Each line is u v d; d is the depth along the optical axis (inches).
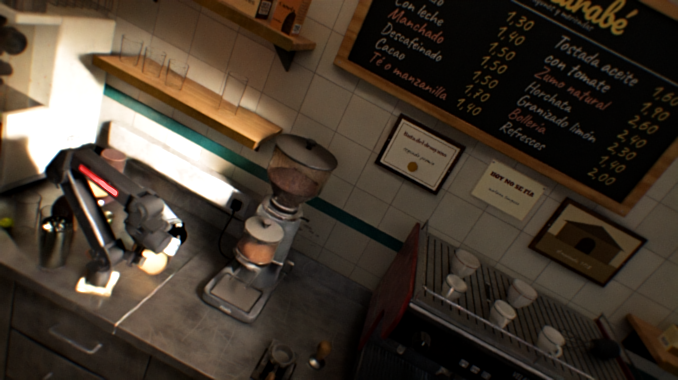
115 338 45.76
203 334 47.01
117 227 55.22
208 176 59.93
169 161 60.42
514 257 56.72
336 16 50.34
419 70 49.73
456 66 48.70
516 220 54.78
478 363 40.01
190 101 50.33
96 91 57.01
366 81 51.20
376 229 59.51
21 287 46.01
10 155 48.93
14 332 49.19
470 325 40.78
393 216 58.34
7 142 47.68
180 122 60.11
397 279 48.73
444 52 48.42
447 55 48.47
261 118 56.34
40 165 54.09
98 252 43.26
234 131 48.23
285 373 45.40
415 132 52.76
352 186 58.01
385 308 46.89
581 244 53.44
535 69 47.05
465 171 53.86
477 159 52.97
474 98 49.56
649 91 45.45
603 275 54.31
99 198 54.93
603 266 53.88
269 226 48.84
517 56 46.96
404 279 44.93
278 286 59.51
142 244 41.17
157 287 49.75
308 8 47.58
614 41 44.46
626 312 56.16
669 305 54.55
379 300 53.20
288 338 52.10
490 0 45.53
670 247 51.84
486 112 49.84
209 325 48.43
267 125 55.09
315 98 54.58
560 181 50.56
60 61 49.02
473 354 39.79
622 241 52.20
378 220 59.06
